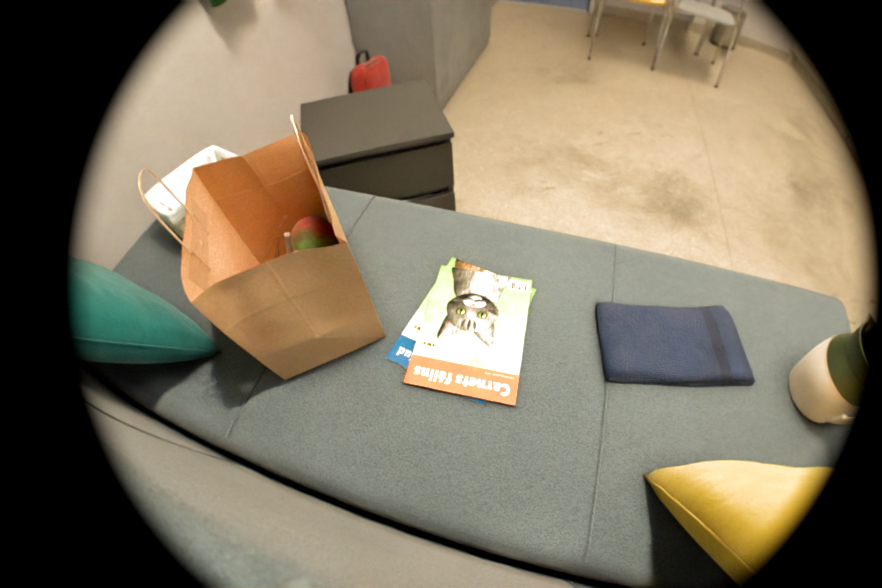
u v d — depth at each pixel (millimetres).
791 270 1356
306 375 665
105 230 836
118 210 865
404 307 752
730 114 2080
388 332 718
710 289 776
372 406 632
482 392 637
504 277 784
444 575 324
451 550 548
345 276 525
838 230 1502
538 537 514
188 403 626
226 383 652
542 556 505
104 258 849
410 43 1668
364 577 224
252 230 744
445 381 649
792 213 1558
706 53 2683
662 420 613
